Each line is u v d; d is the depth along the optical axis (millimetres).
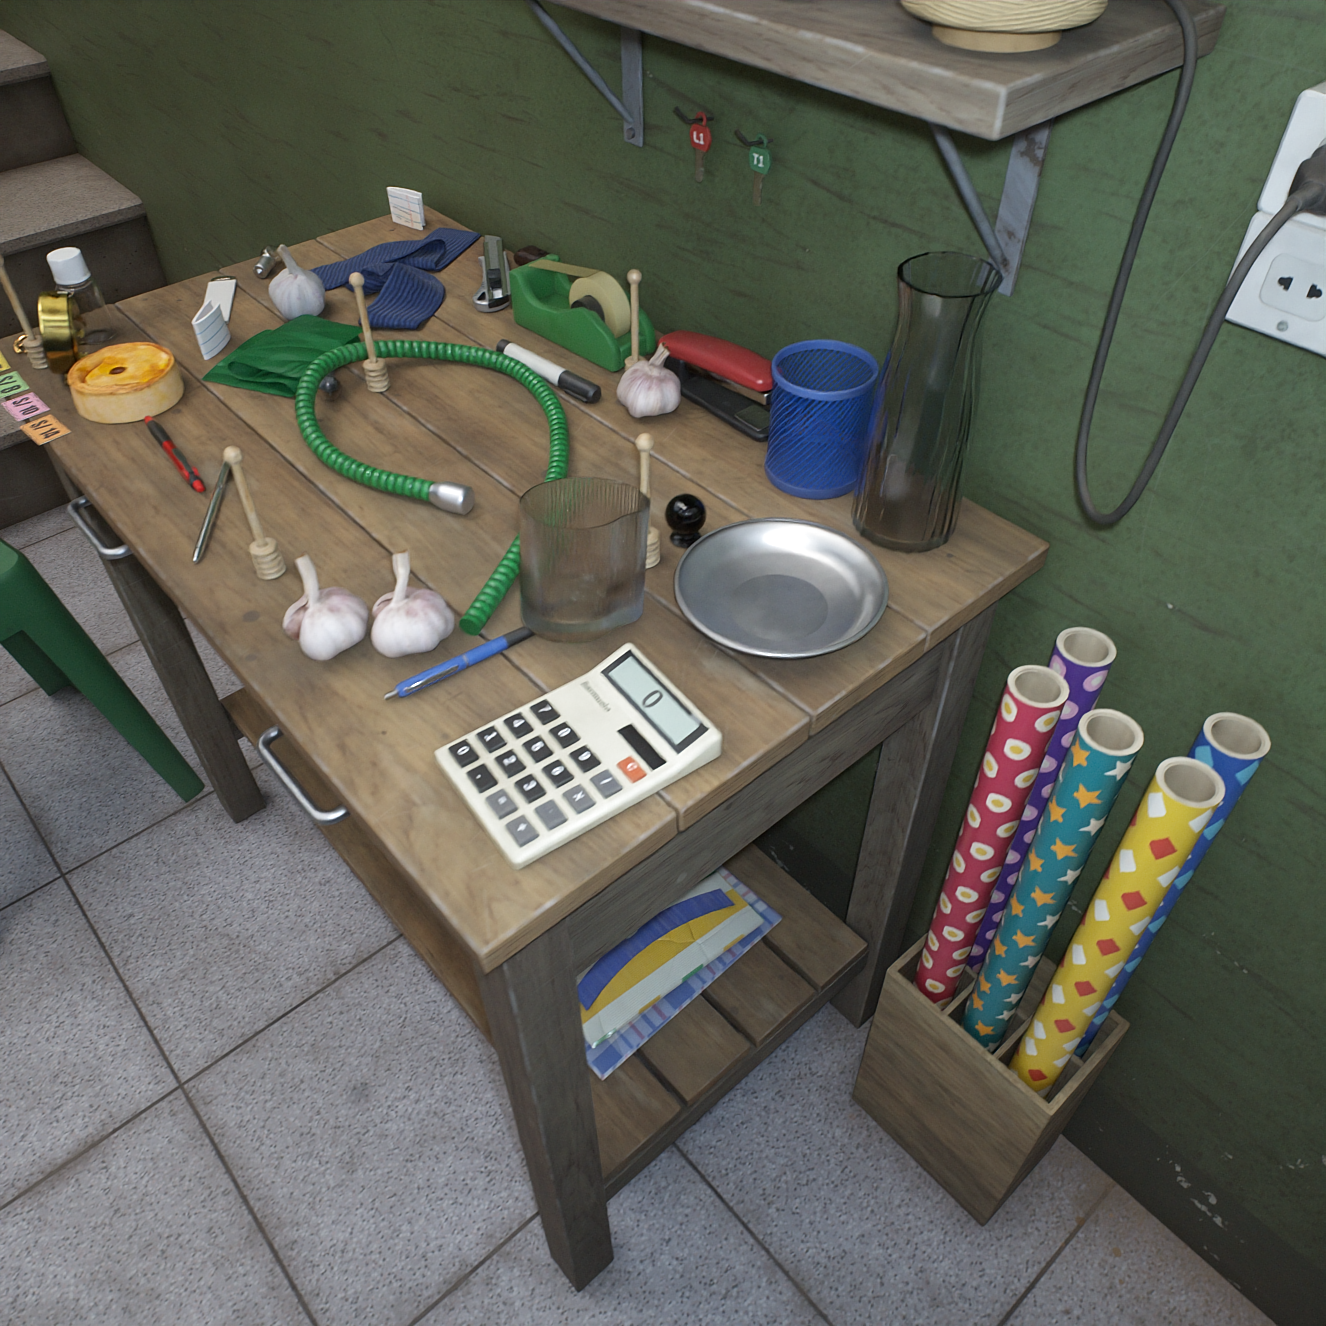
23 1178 1206
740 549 799
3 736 1683
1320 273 560
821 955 1170
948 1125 1101
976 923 940
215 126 1710
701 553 782
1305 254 560
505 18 1030
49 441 938
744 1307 1104
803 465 889
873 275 837
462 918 590
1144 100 623
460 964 1169
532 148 1096
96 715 1712
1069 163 674
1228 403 670
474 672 726
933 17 501
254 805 1556
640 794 638
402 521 847
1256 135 587
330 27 1289
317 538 833
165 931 1429
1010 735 769
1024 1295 1108
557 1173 882
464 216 1261
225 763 1477
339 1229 1163
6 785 1612
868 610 743
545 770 645
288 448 923
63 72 2189
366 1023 1332
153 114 1902
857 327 875
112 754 1653
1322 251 554
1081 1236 1147
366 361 976
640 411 929
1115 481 759
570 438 928
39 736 1682
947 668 870
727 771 661
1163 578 767
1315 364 620
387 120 1291
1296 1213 983
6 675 1780
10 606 1277
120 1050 1312
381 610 732
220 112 1668
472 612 744
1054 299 728
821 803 1279
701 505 800
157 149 1975
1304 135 535
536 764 652
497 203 1194
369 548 823
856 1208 1170
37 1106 1264
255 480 890
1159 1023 1002
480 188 1206
